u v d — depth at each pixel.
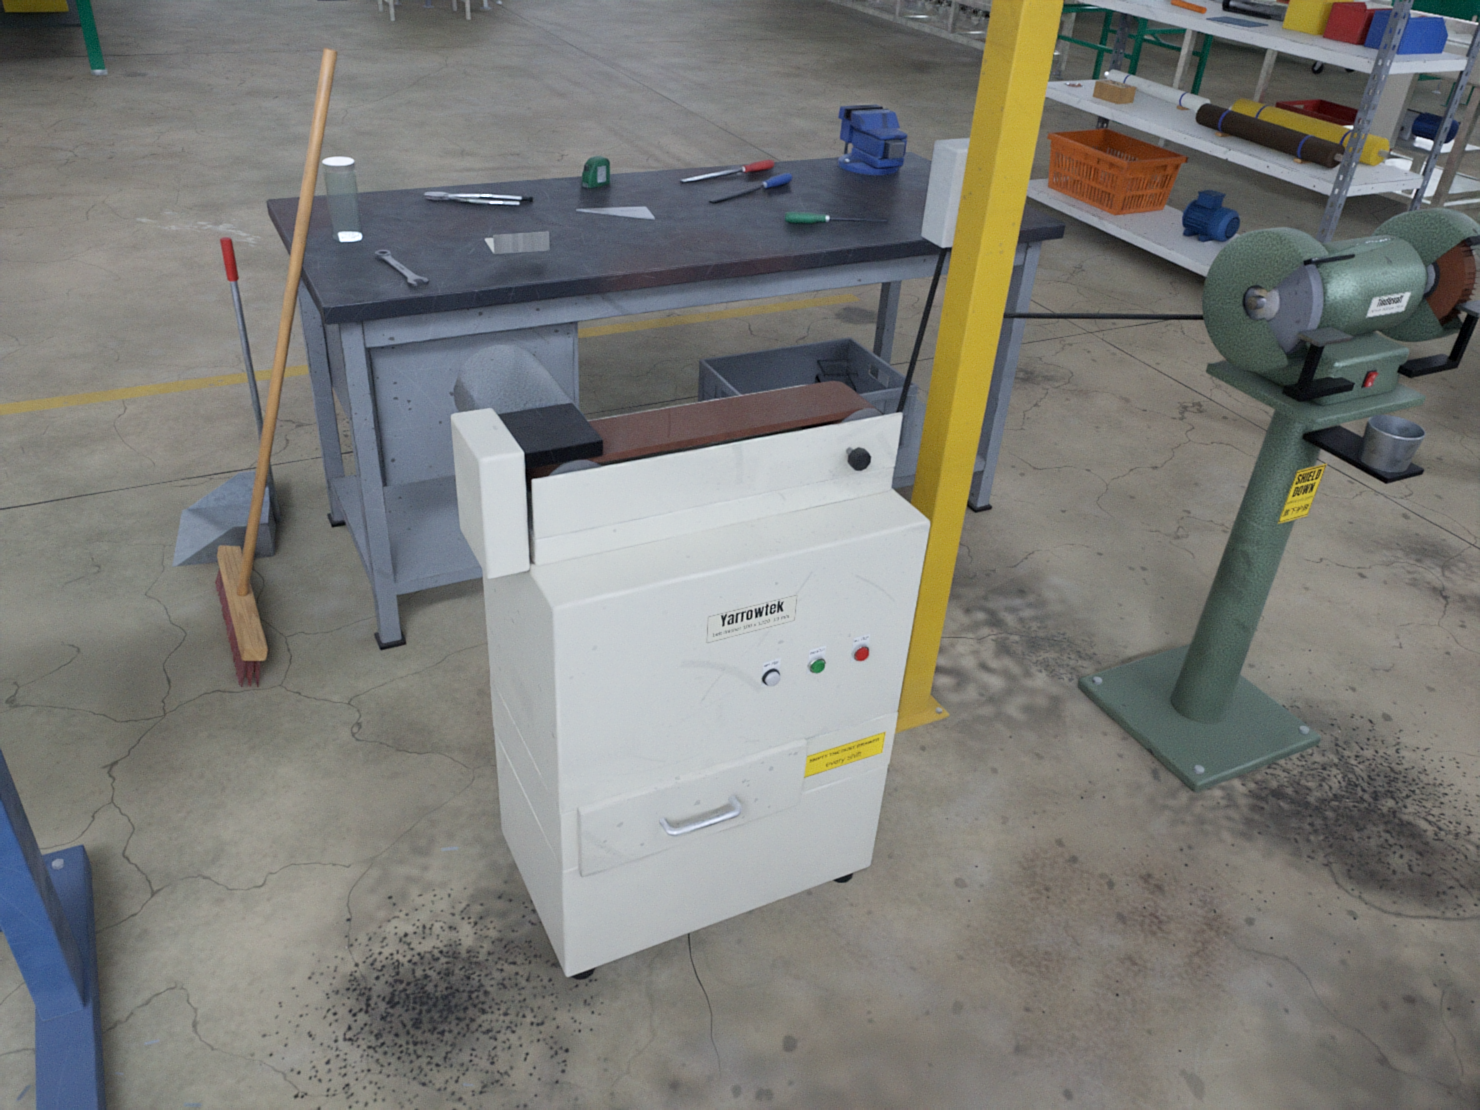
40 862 1.728
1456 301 2.132
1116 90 5.295
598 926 1.904
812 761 1.935
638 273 2.455
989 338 2.117
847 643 1.822
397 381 2.437
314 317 2.809
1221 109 4.867
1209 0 5.042
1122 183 5.365
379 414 2.456
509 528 1.534
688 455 1.616
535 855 1.955
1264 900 2.221
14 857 1.623
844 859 2.128
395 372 2.425
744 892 2.040
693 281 2.527
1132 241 5.272
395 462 2.530
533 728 1.771
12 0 7.270
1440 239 2.119
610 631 1.587
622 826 1.780
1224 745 2.546
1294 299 1.967
